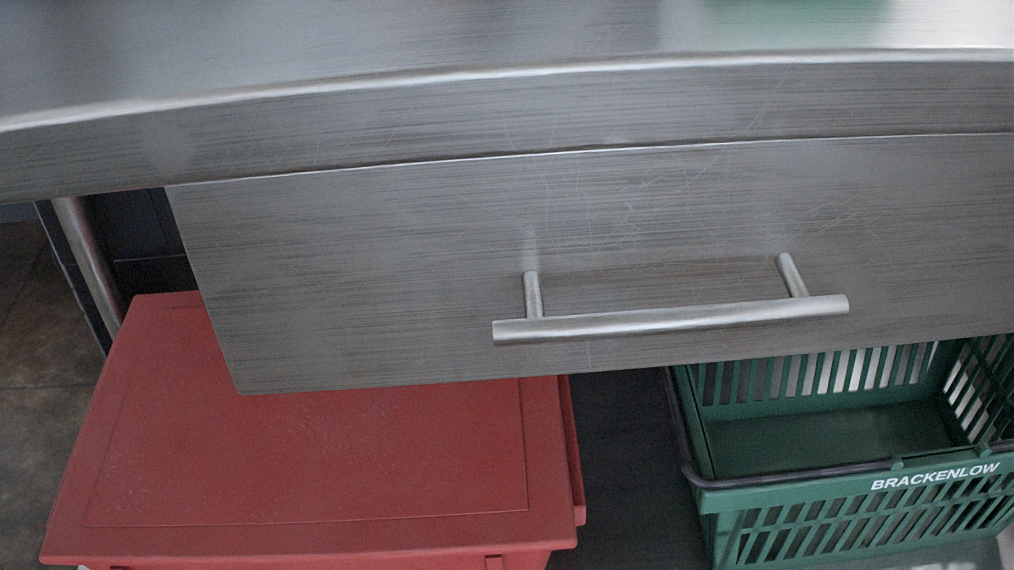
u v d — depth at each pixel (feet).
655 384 3.572
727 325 1.269
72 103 1.112
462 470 2.424
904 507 2.557
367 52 1.150
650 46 1.116
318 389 1.525
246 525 2.312
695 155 1.241
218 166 1.169
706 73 1.111
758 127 1.168
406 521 2.305
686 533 3.008
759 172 1.265
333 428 2.567
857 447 3.220
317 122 1.134
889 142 1.236
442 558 2.334
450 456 2.464
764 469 3.181
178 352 2.856
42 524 4.077
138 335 2.941
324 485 2.405
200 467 2.470
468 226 1.308
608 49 1.114
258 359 1.471
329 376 1.505
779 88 1.129
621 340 1.479
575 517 2.385
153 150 1.145
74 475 2.463
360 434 2.544
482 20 1.209
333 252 1.327
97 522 2.321
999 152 1.251
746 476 2.265
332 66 1.123
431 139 1.161
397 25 1.215
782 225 1.332
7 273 5.754
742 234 1.340
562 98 1.129
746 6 1.213
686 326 1.267
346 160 1.175
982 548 2.822
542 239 1.330
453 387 2.671
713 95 1.133
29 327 5.281
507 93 1.121
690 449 2.402
